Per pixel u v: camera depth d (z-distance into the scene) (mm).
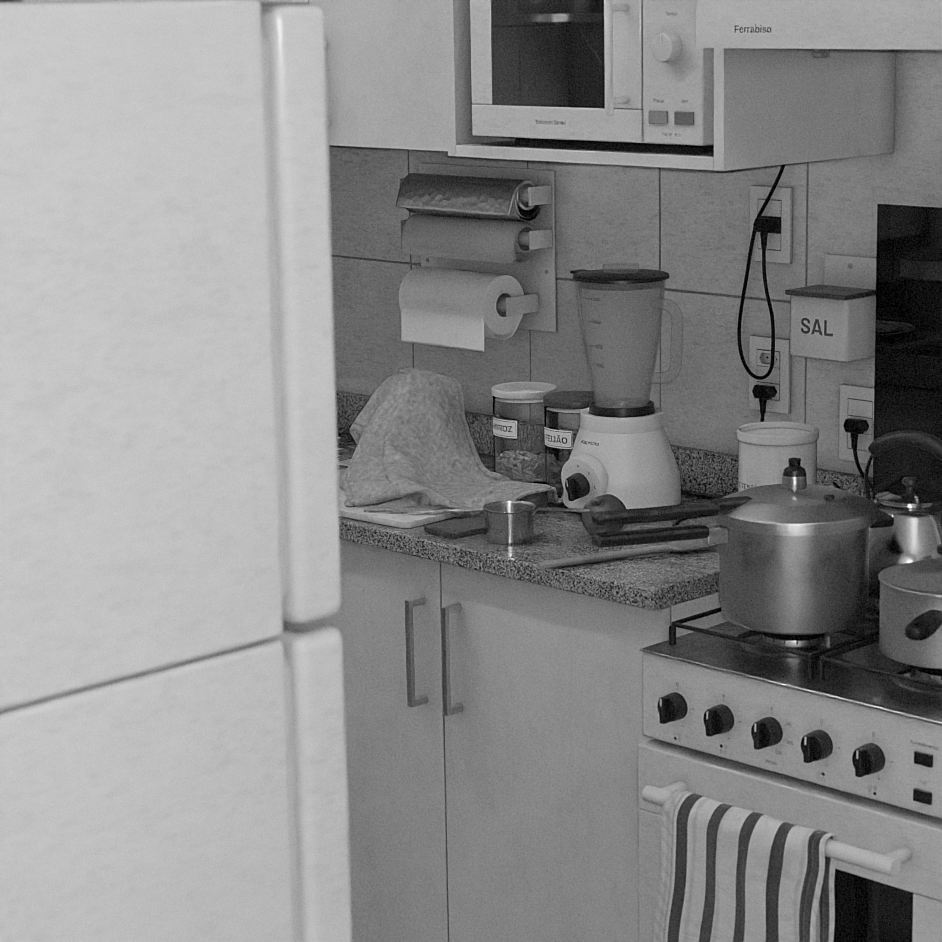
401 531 3635
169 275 1670
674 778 3148
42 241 1590
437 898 3716
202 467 1714
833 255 3620
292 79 1726
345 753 1856
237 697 1767
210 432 1715
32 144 1575
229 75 1684
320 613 1817
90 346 1630
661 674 3152
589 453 3690
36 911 1661
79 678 1661
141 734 1707
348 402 4466
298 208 1746
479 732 3584
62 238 1602
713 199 3779
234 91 1689
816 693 2960
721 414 3837
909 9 2888
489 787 3587
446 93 3704
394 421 3940
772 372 3736
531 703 3491
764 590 3074
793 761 3010
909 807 2888
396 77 3780
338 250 4452
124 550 1674
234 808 1779
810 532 3035
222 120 1685
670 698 3117
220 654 1757
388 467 3856
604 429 3679
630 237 3918
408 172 4282
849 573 3078
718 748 3099
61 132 1590
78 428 1632
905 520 3242
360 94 3848
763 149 3295
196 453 1708
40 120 1577
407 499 3743
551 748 3476
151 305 1662
